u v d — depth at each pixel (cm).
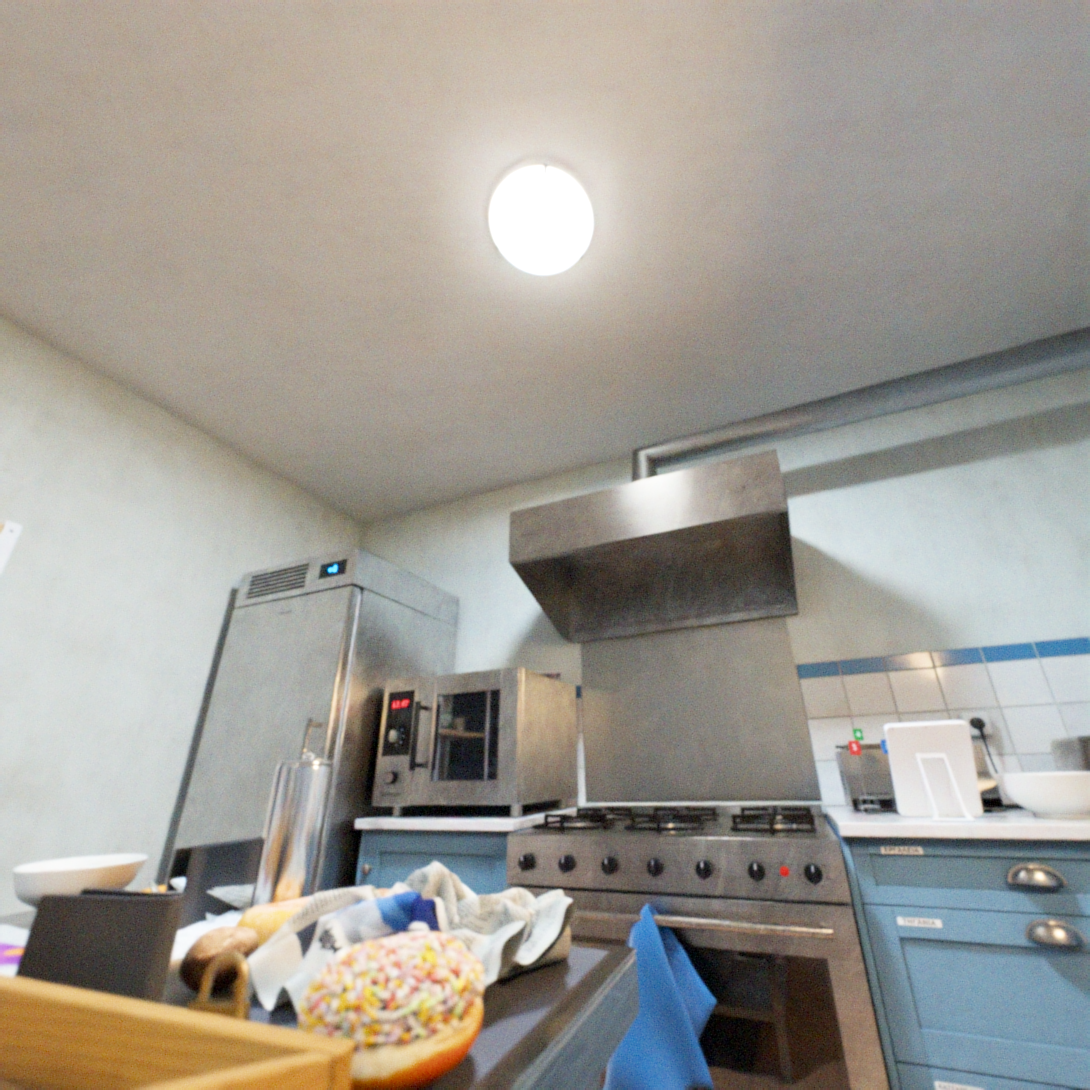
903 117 126.4
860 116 125.9
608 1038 33.5
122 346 185.7
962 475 193.7
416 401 216.9
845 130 128.6
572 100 121.4
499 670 177.5
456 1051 22.4
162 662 201.0
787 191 141.9
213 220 145.1
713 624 208.9
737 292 171.5
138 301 168.6
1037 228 153.6
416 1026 21.4
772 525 207.2
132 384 203.4
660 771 198.1
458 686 181.8
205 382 203.4
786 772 181.3
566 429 237.1
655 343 190.9
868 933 115.5
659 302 174.3
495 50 112.7
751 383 212.1
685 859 125.8
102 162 130.9
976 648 172.0
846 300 175.6
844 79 119.1
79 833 169.4
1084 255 162.2
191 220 144.9
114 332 179.9
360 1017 21.3
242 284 163.9
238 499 242.9
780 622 200.2
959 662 172.5
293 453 248.8
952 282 170.1
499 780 163.0
